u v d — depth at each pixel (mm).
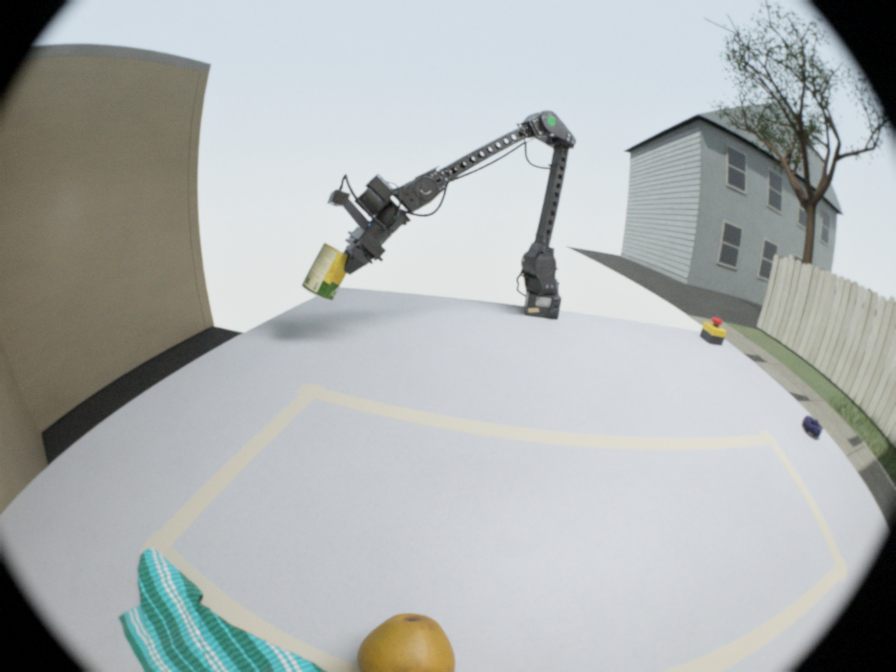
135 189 1201
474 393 440
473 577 178
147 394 330
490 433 355
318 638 111
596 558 179
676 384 451
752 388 402
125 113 798
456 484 277
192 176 1729
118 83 571
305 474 270
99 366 1103
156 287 1637
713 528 163
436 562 192
